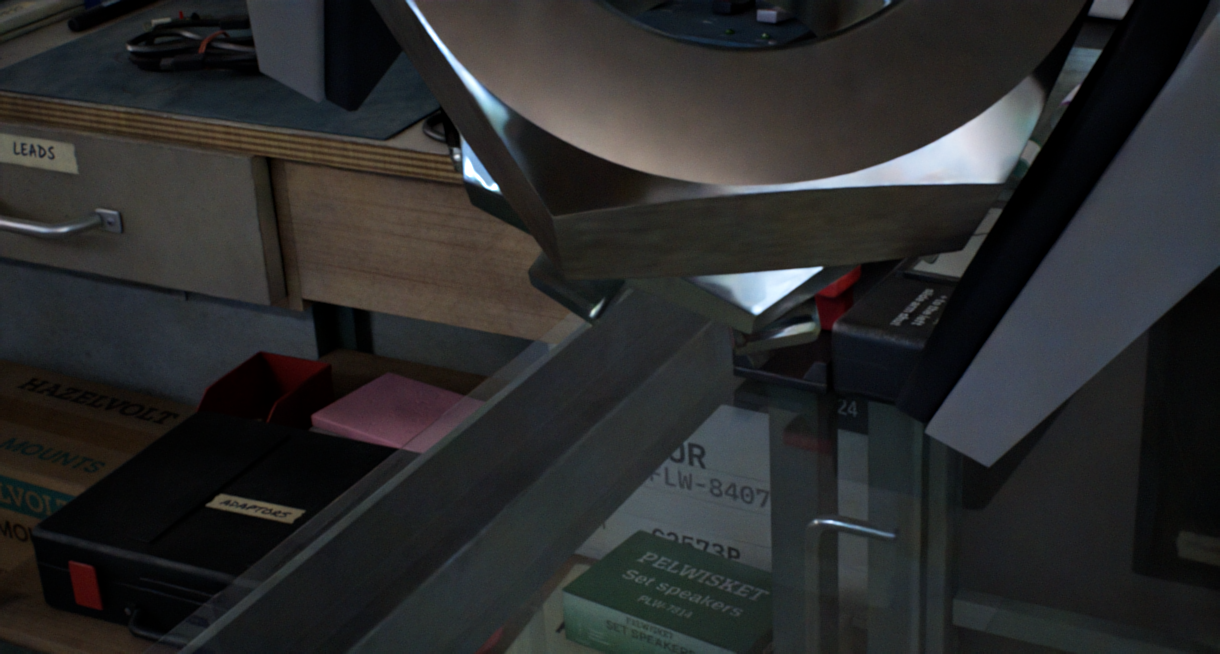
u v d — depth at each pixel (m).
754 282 0.090
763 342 0.099
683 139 0.071
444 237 1.197
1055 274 0.079
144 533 1.571
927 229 0.078
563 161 0.071
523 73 0.072
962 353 0.088
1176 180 0.071
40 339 2.335
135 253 1.307
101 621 1.598
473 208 1.177
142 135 1.267
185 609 1.542
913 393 0.093
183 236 1.278
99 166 1.289
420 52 0.079
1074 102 0.081
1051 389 0.086
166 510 1.604
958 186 0.072
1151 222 0.073
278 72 0.099
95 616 1.597
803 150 0.071
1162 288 0.076
